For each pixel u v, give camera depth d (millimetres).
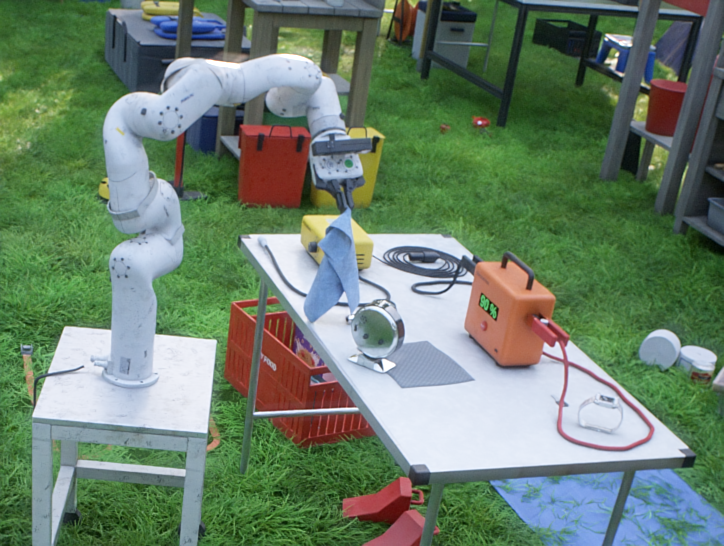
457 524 3321
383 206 5601
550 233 5461
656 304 4827
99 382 2630
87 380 2634
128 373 2617
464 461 2212
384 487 3423
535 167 6340
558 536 3338
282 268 2935
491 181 6049
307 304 2664
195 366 2737
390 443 2265
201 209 5302
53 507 2866
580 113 7336
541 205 5793
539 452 2268
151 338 2596
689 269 5269
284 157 5318
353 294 2634
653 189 6058
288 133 5314
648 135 6008
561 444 2303
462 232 5375
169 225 2534
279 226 5224
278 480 3412
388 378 2474
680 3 5658
